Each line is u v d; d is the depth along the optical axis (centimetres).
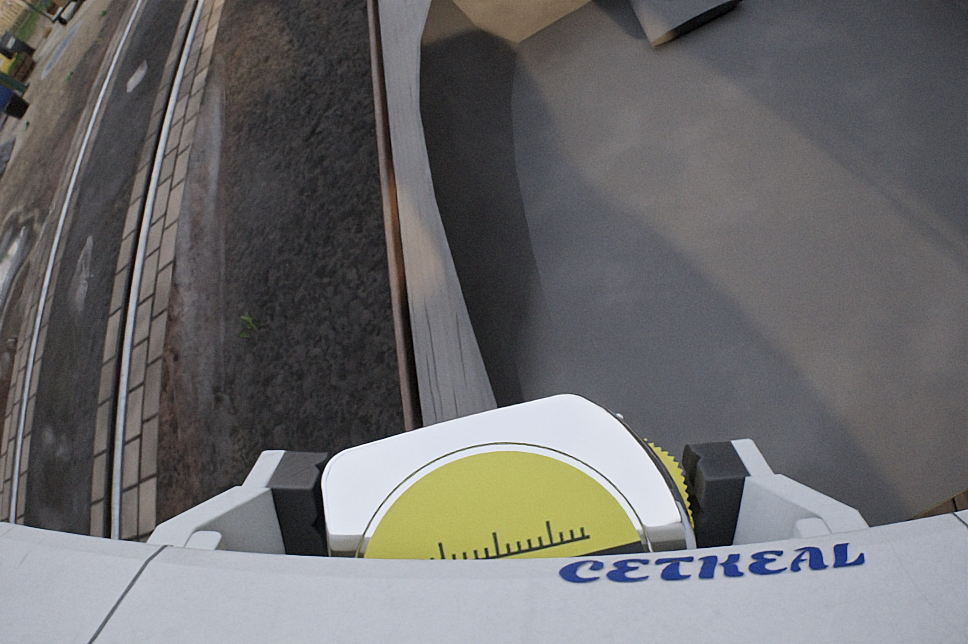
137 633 7.5
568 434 12.6
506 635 7.6
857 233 21.9
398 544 12.2
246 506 12.0
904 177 21.5
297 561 9.1
